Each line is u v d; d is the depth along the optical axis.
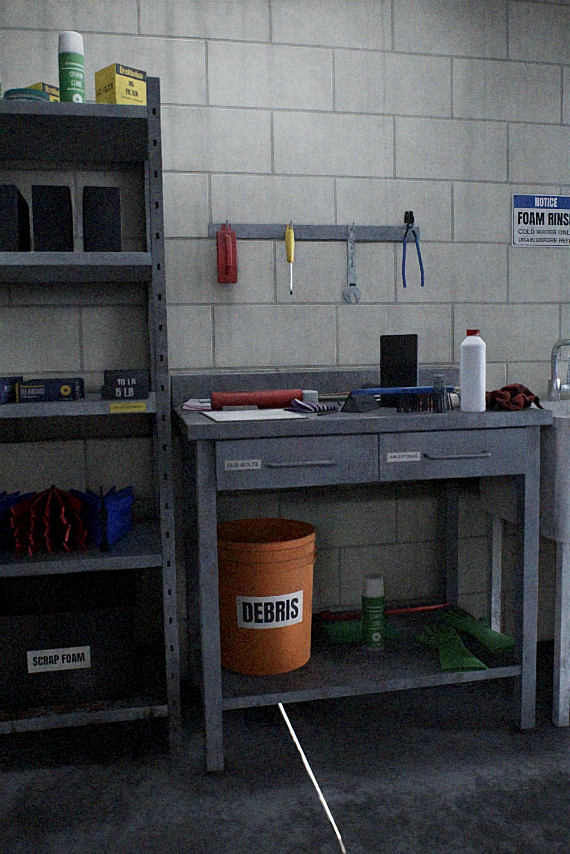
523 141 2.547
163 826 1.693
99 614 1.986
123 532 2.155
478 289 2.559
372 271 2.477
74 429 2.325
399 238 2.481
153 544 2.054
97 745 2.055
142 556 1.943
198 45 2.301
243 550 1.986
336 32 2.385
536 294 2.606
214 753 1.895
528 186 2.565
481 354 1.955
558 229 2.597
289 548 2.000
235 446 1.828
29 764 1.961
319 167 2.411
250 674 2.032
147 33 2.267
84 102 1.941
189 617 2.372
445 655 2.096
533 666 2.063
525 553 2.027
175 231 2.336
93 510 2.043
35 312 2.271
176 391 2.350
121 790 1.838
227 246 2.275
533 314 2.610
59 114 1.809
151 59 2.276
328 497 2.513
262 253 2.397
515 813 1.714
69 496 2.068
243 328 2.406
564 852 1.573
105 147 2.107
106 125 1.903
